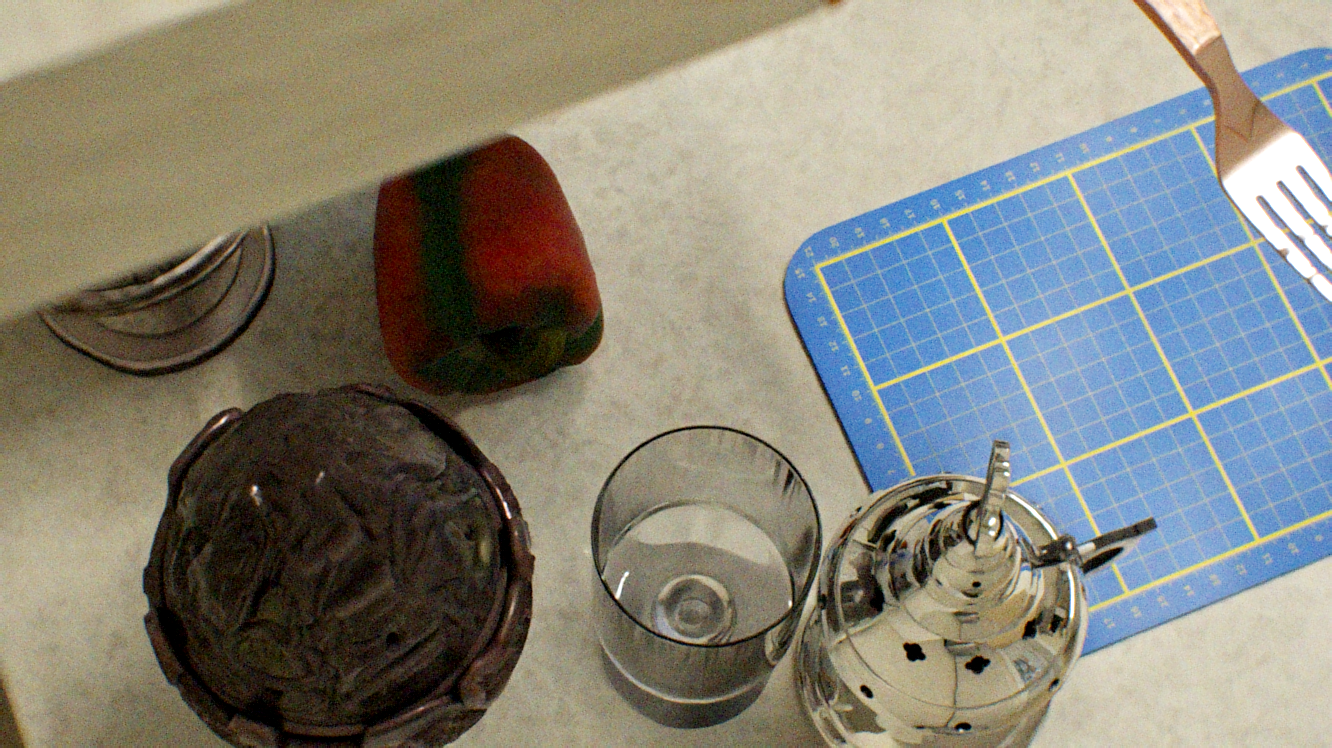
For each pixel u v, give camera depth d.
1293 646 0.783
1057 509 0.794
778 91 0.850
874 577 0.661
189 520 0.624
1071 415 0.806
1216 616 0.786
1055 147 0.842
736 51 0.855
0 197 0.164
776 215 0.833
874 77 0.853
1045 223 0.831
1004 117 0.849
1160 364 0.814
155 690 0.768
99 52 0.153
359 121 0.176
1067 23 0.863
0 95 0.152
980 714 0.659
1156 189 0.837
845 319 0.816
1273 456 0.803
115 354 0.800
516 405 0.805
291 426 0.606
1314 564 0.793
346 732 0.658
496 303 0.742
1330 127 0.847
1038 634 0.657
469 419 0.803
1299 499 0.798
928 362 0.812
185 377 0.805
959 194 0.834
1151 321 0.819
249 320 0.810
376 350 0.811
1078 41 0.860
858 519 0.679
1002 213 0.832
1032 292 0.822
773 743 0.767
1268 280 0.826
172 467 0.671
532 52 0.178
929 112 0.848
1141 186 0.837
